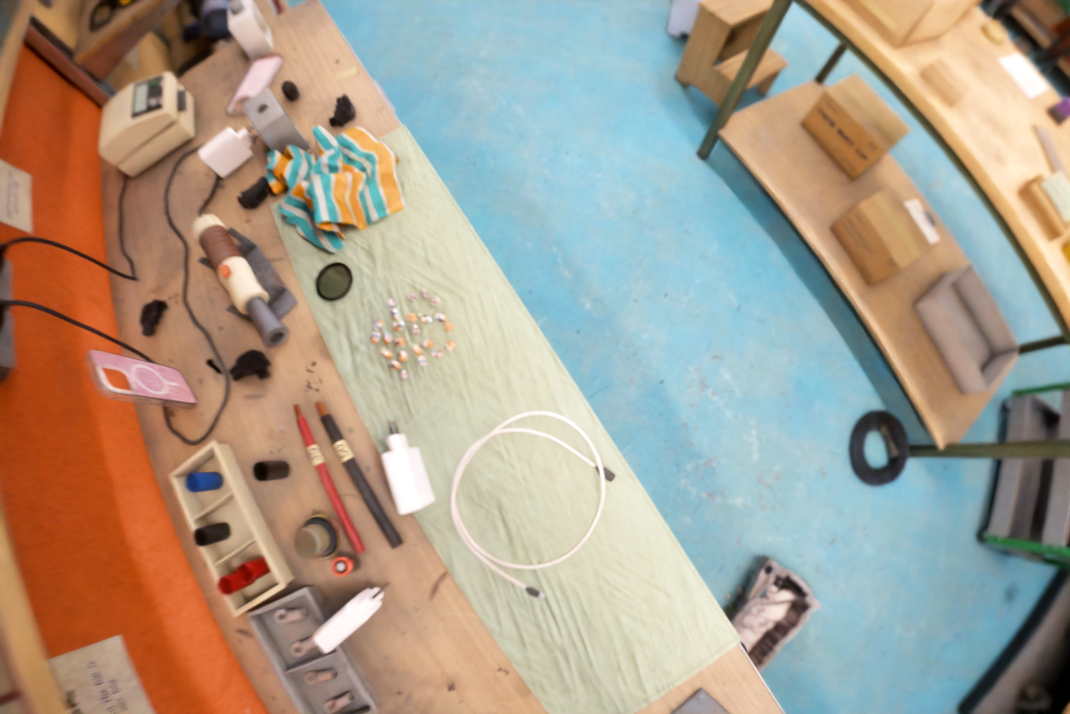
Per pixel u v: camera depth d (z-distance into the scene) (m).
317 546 0.388
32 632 0.138
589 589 0.425
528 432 0.462
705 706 0.383
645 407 1.342
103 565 0.315
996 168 0.614
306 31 0.632
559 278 1.443
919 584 1.166
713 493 1.275
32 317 0.356
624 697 0.393
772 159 1.348
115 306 0.508
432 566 0.432
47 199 0.435
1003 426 1.293
